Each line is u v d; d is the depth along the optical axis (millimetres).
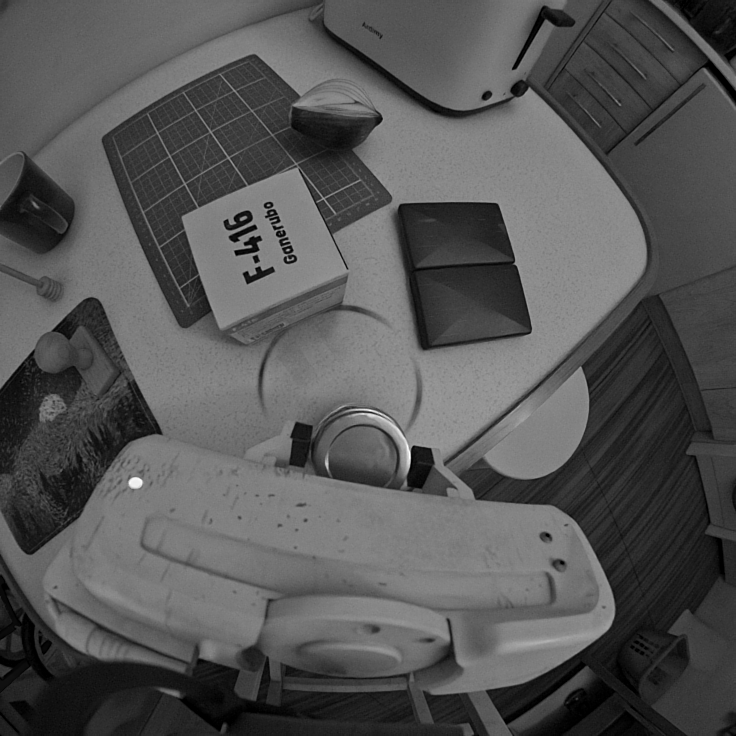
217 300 184
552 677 942
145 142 270
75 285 249
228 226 188
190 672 60
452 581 95
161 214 264
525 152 316
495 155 310
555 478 1043
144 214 262
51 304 244
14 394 227
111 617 61
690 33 299
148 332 254
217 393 255
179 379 253
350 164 287
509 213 302
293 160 282
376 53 281
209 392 255
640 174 778
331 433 158
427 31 214
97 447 235
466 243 274
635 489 1074
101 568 64
